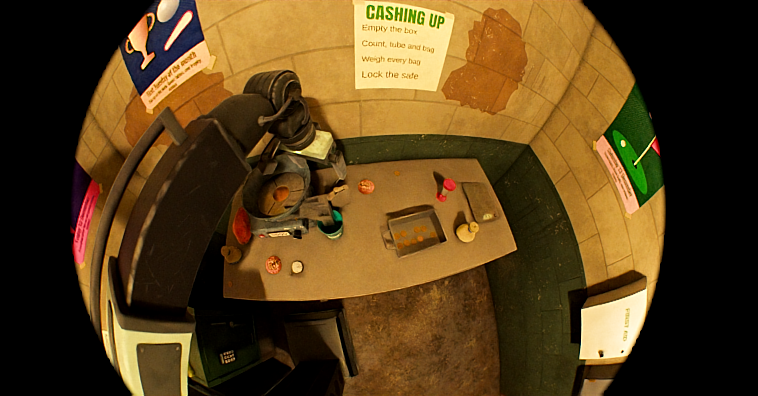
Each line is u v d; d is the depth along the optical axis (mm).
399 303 1307
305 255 620
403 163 836
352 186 765
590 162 325
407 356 1082
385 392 909
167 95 208
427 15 249
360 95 505
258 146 597
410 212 713
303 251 627
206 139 89
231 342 608
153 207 54
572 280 454
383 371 1018
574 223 487
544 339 536
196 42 138
